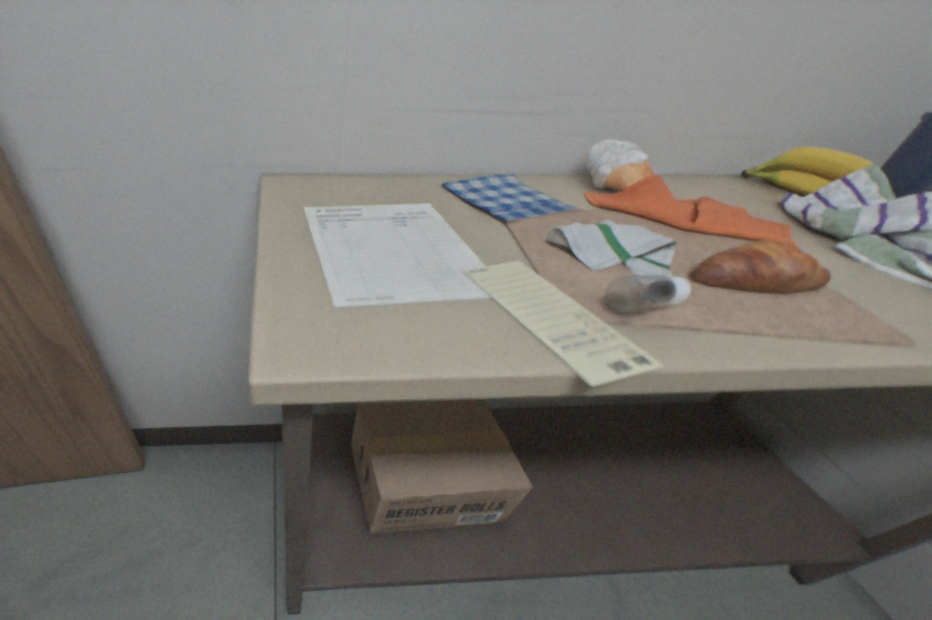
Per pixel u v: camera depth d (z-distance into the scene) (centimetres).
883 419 102.9
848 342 41.8
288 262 51.7
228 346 107.5
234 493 124.4
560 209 64.7
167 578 106.2
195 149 73.6
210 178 77.3
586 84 69.9
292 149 74.5
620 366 38.0
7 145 71.5
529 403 132.2
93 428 110.9
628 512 101.3
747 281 46.9
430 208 65.2
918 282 50.8
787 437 122.6
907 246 54.8
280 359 38.2
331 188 71.0
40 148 72.1
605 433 119.4
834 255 56.1
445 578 89.1
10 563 108.2
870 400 105.1
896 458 100.9
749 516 101.2
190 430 131.3
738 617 102.2
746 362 39.2
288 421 45.4
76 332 88.4
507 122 73.4
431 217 62.6
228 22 61.5
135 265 89.3
